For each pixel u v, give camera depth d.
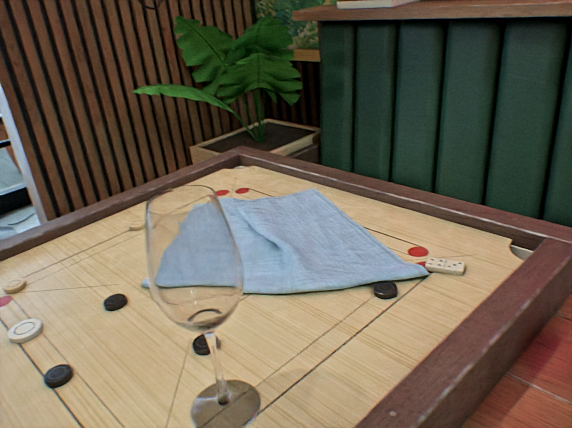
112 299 0.693
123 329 0.643
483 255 0.696
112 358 0.595
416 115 1.474
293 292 0.663
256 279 0.703
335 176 0.958
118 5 1.634
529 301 0.569
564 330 0.620
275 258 0.752
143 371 0.569
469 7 1.206
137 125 1.767
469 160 1.387
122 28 1.666
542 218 1.319
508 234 0.726
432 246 0.733
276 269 0.723
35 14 1.470
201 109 1.930
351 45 1.595
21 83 1.487
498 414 0.522
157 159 1.852
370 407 0.487
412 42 1.425
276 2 1.900
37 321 0.668
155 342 0.612
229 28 1.931
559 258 0.634
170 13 1.762
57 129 1.587
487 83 1.304
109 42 1.634
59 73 1.566
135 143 1.793
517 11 1.131
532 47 1.198
